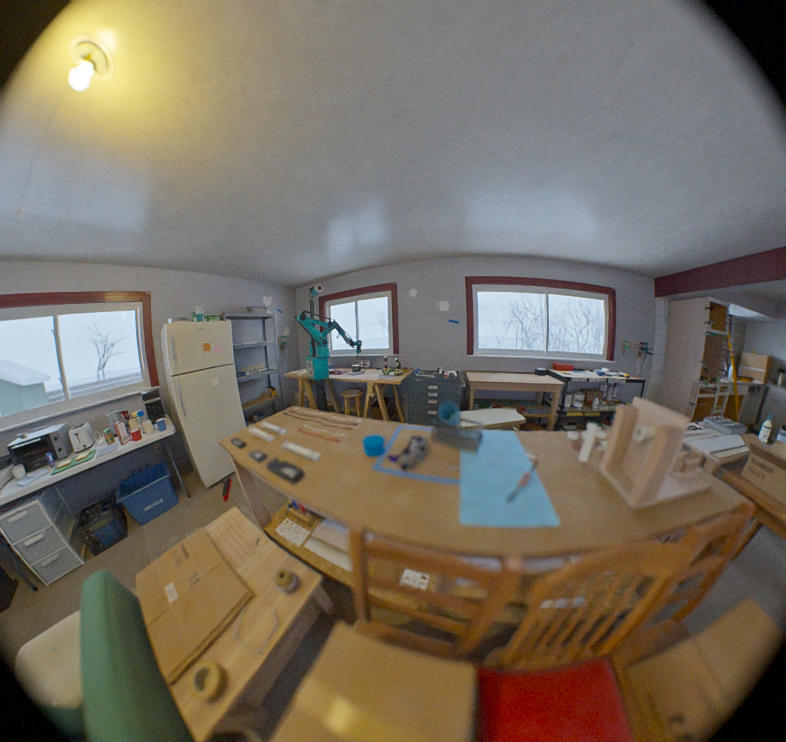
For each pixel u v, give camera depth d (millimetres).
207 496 1124
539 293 1979
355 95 338
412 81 281
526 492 430
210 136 292
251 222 1075
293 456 708
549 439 668
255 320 2522
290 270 2337
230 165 501
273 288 2790
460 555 351
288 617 316
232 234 1128
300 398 2749
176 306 1316
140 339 965
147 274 904
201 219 780
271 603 347
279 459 629
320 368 1973
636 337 1318
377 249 2047
